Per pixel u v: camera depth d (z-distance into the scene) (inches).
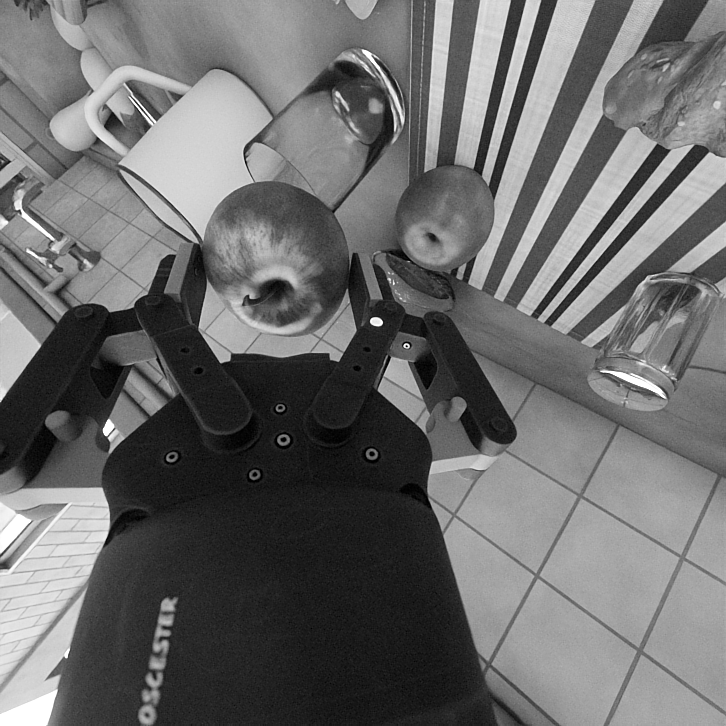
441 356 4.80
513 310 14.27
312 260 5.49
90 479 3.32
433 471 4.25
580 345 13.49
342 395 3.70
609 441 16.20
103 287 28.91
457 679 2.02
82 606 2.27
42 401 3.45
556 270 10.90
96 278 29.59
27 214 25.84
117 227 31.87
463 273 13.92
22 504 3.31
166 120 12.40
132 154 12.22
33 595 63.23
